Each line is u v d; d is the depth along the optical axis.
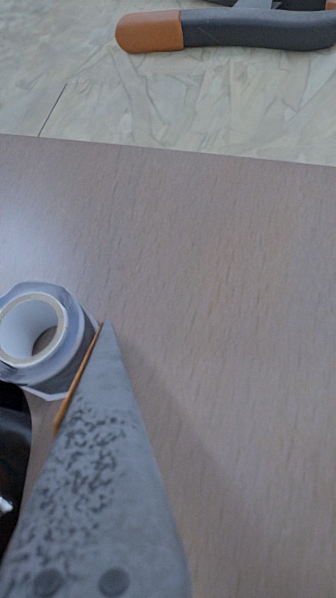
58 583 0.058
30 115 0.263
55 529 0.068
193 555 0.138
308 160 0.209
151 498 0.075
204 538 0.140
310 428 0.150
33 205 0.223
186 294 0.183
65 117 0.256
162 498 0.077
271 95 0.235
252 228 0.194
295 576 0.131
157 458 0.154
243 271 0.184
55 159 0.237
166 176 0.217
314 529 0.136
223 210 0.201
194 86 0.249
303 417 0.152
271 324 0.171
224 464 0.149
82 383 0.119
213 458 0.151
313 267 0.179
